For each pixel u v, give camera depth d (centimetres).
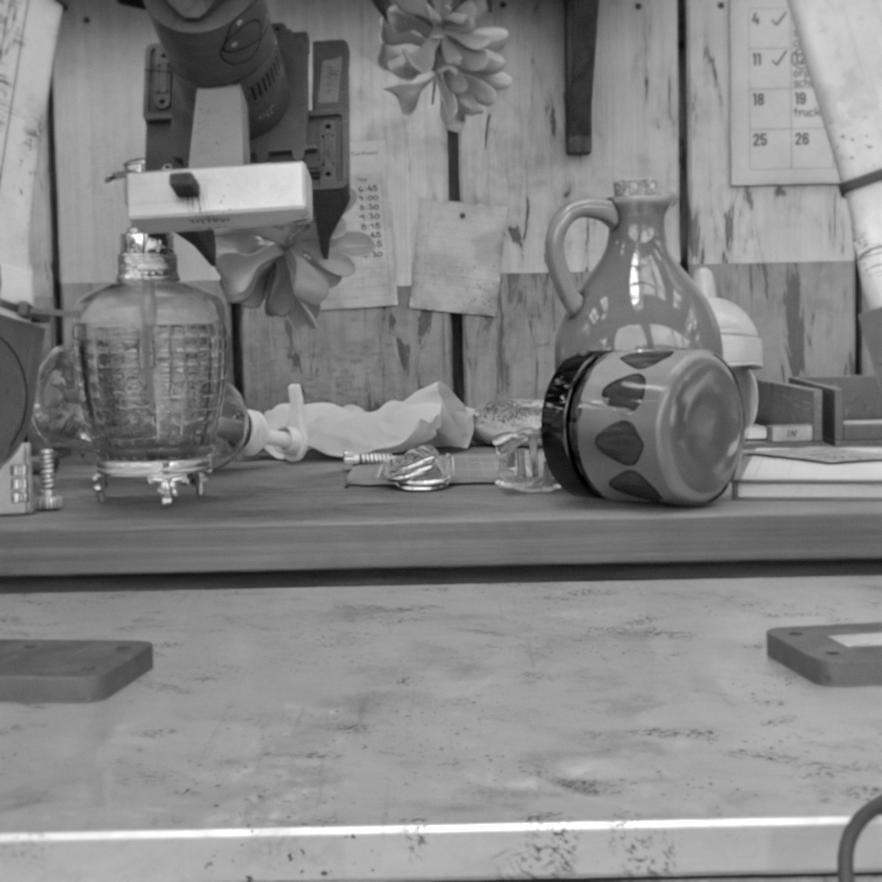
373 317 154.4
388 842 47.3
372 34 152.5
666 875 47.5
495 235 153.5
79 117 153.1
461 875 47.3
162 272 98.9
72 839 47.3
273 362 154.8
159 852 47.3
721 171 153.3
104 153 153.3
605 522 90.5
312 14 152.4
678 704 61.0
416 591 86.7
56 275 160.0
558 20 152.3
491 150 153.2
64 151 153.3
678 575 94.1
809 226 153.7
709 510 92.3
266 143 90.8
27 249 70.2
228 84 86.1
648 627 75.7
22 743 57.5
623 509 93.6
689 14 152.3
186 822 48.1
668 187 153.5
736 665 67.4
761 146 152.7
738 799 49.2
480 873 47.3
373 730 58.2
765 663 67.6
